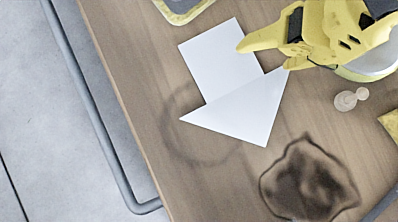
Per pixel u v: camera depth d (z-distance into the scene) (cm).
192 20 95.0
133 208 102.7
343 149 94.0
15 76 180.1
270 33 83.1
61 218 178.2
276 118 94.3
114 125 179.4
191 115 94.0
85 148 179.1
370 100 94.4
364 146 94.0
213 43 94.5
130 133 179.3
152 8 95.1
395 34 89.0
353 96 86.6
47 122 179.4
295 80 94.5
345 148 94.0
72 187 178.6
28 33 180.6
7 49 180.4
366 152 94.0
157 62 94.7
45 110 179.6
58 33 104.1
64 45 104.0
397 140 93.4
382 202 92.8
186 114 94.3
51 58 180.3
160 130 94.2
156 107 94.4
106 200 178.4
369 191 93.7
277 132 94.2
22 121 179.5
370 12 74.8
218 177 93.9
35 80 180.0
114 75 94.6
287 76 94.3
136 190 178.5
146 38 94.8
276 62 94.6
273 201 93.7
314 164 93.9
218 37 94.5
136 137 94.2
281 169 93.7
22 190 178.6
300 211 93.4
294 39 81.0
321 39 80.0
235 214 93.6
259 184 93.8
